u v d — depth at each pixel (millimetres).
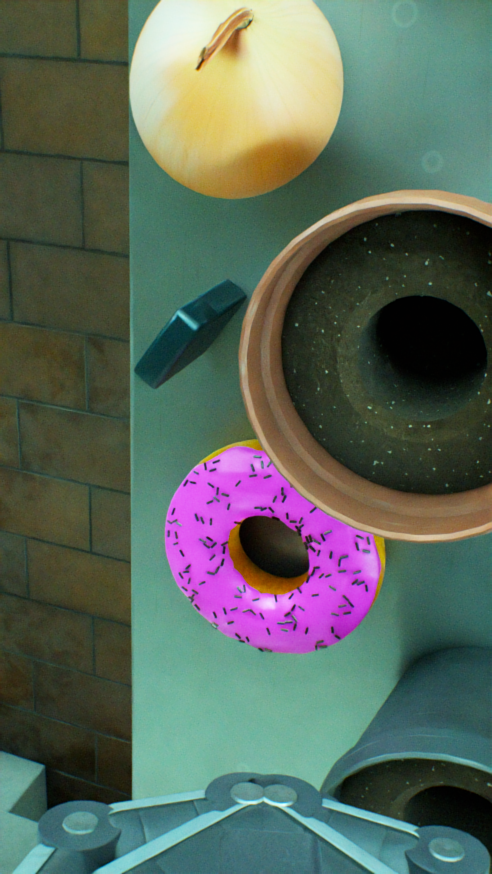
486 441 328
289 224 405
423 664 449
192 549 445
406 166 379
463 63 358
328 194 394
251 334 325
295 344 340
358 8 363
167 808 187
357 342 335
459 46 356
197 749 540
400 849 180
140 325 449
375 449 344
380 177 384
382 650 471
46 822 181
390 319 372
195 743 539
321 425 348
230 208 411
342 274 324
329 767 511
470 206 283
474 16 350
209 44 300
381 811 407
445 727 380
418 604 453
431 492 346
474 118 364
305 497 338
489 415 324
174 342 381
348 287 325
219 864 131
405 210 309
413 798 426
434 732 373
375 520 339
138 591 511
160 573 501
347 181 389
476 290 310
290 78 322
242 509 429
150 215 426
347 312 328
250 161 334
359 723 493
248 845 134
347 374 339
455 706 396
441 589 446
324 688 492
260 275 418
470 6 350
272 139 329
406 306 368
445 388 363
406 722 392
